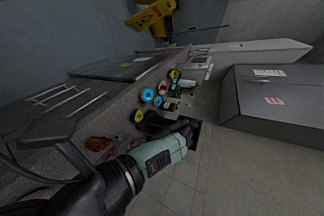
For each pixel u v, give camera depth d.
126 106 0.338
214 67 1.085
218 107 0.888
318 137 0.416
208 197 0.446
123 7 0.946
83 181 0.069
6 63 0.495
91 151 0.265
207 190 0.464
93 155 0.276
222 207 0.416
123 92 0.328
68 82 0.607
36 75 0.597
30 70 0.570
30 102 0.448
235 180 0.479
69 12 0.634
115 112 0.299
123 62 0.692
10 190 0.149
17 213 0.058
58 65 0.670
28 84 0.580
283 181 0.452
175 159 0.131
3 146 0.252
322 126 0.370
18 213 0.058
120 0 0.899
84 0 0.680
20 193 0.160
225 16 1.422
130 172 0.088
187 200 0.443
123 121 0.351
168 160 0.122
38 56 0.580
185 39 1.915
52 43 0.612
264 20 1.323
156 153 0.114
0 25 0.451
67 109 0.353
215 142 0.640
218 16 1.448
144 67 0.523
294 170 0.477
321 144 0.457
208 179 0.496
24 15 0.497
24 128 0.300
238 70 0.843
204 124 0.756
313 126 0.375
